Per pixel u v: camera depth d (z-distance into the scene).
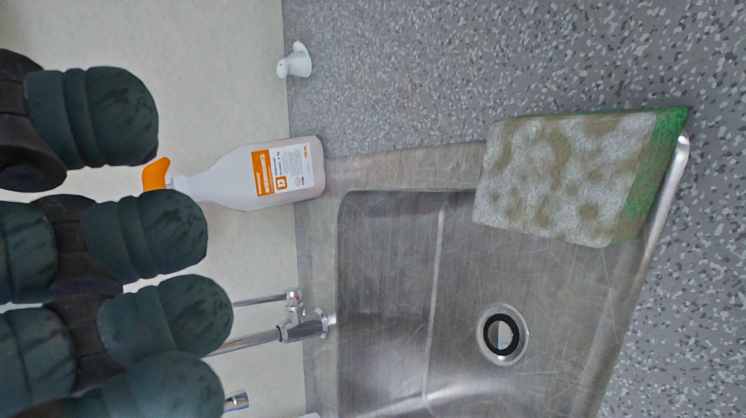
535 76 0.309
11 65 0.063
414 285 0.695
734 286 0.239
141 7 0.578
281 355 0.888
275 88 0.666
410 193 0.608
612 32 0.261
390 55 0.436
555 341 0.530
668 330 0.274
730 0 0.214
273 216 0.754
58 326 0.059
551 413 0.366
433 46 0.384
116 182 0.662
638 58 0.253
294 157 0.584
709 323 0.254
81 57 0.583
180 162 0.675
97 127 0.066
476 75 0.353
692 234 0.250
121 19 0.578
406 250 0.663
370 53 0.462
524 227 0.308
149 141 0.070
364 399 0.783
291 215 0.762
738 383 0.248
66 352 0.059
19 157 0.066
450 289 0.673
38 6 0.549
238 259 0.771
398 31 0.418
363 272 0.665
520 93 0.323
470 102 0.364
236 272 0.781
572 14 0.278
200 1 0.593
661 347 0.280
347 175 0.558
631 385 0.303
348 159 0.544
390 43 0.432
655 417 0.294
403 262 0.672
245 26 0.620
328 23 0.516
